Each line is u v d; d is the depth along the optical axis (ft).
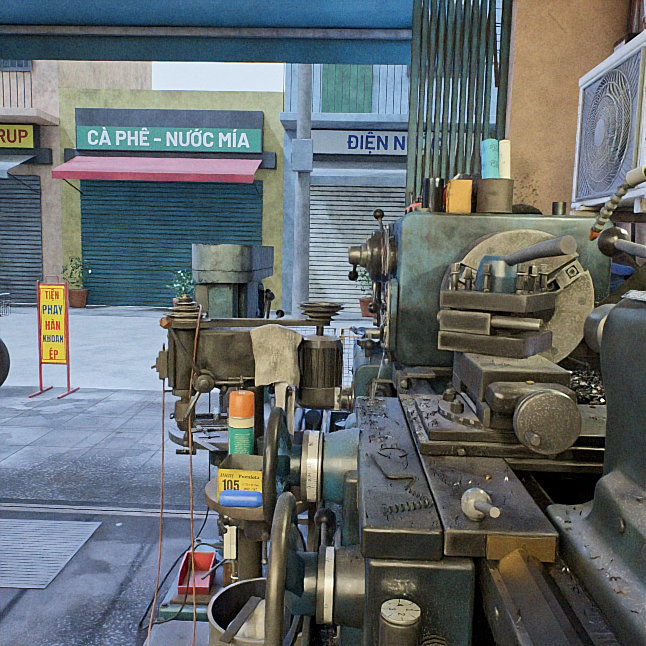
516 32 8.369
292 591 1.967
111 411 15.559
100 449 12.653
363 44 13.770
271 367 5.502
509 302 2.618
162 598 7.358
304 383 5.801
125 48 13.990
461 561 1.797
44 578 7.711
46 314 17.027
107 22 13.644
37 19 13.598
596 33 8.329
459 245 4.289
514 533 1.764
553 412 2.072
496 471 2.253
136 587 7.581
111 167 38.218
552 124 8.487
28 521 9.277
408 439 2.618
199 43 13.911
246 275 6.718
